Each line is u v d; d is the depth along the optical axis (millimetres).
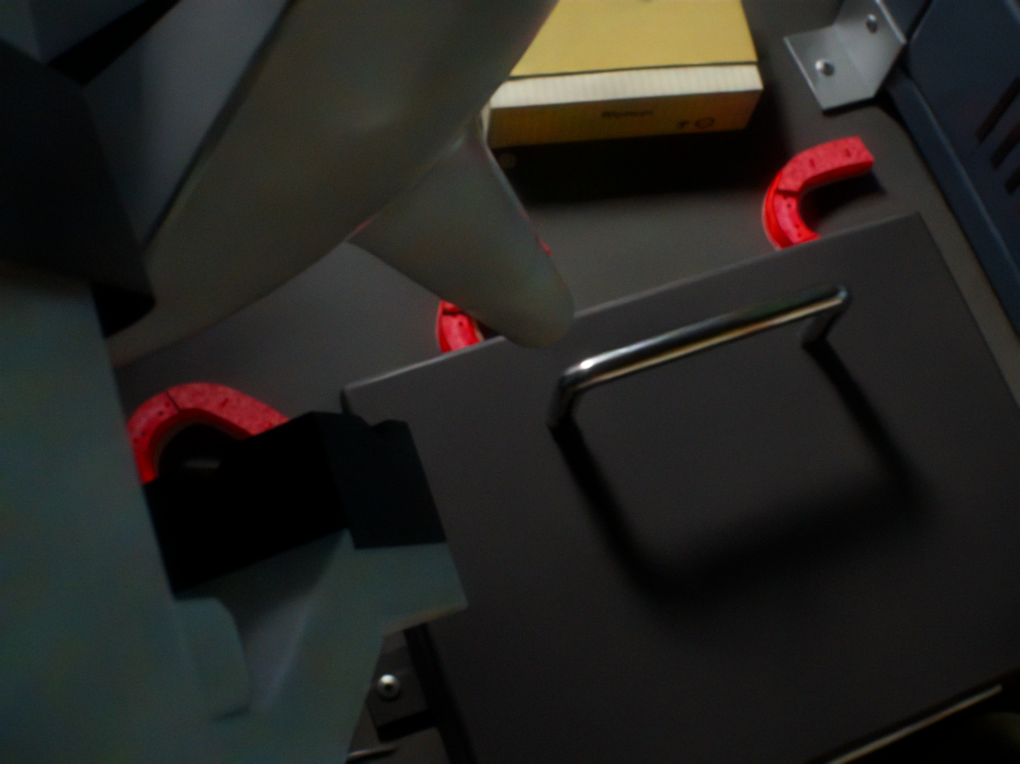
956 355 365
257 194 93
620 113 485
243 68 72
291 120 89
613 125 491
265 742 59
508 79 476
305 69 87
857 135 516
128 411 449
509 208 202
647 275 485
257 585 76
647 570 335
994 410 360
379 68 91
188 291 100
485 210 195
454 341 456
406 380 348
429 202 178
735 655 328
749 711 323
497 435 345
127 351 107
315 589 71
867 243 376
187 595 80
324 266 475
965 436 356
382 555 81
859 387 359
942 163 491
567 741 317
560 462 343
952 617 336
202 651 57
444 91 99
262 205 94
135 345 106
